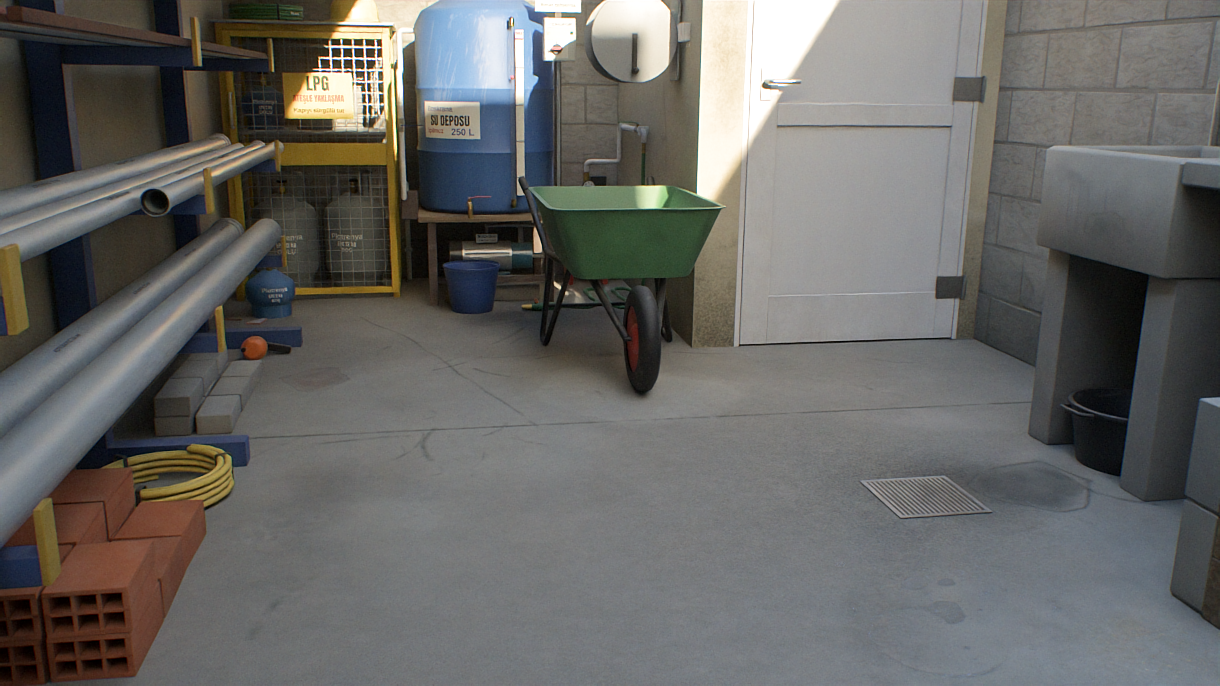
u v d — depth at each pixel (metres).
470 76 4.519
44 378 1.960
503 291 4.859
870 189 4.015
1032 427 3.038
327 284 5.202
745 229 3.954
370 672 1.794
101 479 2.197
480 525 2.395
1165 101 3.098
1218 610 1.964
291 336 3.971
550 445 2.931
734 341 4.059
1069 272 2.848
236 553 2.240
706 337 4.033
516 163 4.658
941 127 4.003
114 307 2.489
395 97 5.183
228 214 4.923
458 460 2.807
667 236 3.430
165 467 2.647
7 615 1.709
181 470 2.654
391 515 2.445
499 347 4.014
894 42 3.888
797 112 3.877
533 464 2.783
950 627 1.964
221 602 2.029
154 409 2.948
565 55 4.475
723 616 1.996
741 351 3.992
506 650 1.868
